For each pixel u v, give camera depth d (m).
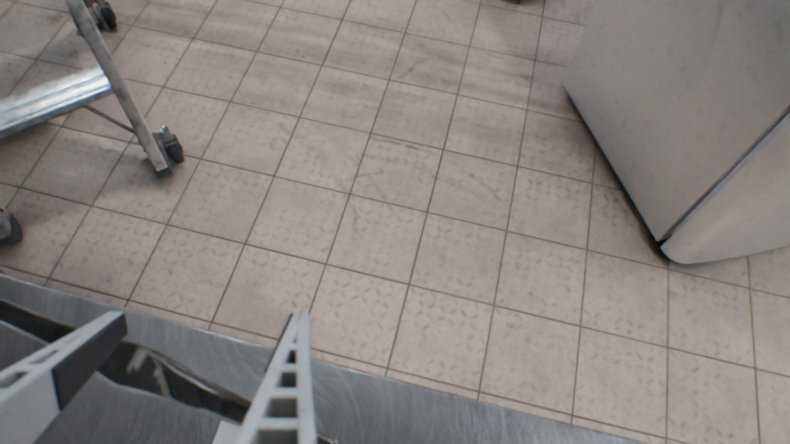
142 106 1.591
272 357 0.127
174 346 0.359
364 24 1.798
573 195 1.510
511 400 1.236
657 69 1.244
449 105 1.645
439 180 1.513
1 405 0.105
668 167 1.291
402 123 1.603
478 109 1.642
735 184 1.110
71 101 1.221
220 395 0.136
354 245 1.405
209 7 1.804
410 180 1.509
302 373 0.118
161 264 1.355
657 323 1.340
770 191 1.078
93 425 0.333
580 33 1.824
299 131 1.572
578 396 1.246
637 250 1.436
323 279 1.356
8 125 1.182
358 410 0.345
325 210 1.451
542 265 1.402
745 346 1.321
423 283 1.363
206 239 1.394
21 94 1.225
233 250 1.383
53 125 1.545
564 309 1.347
